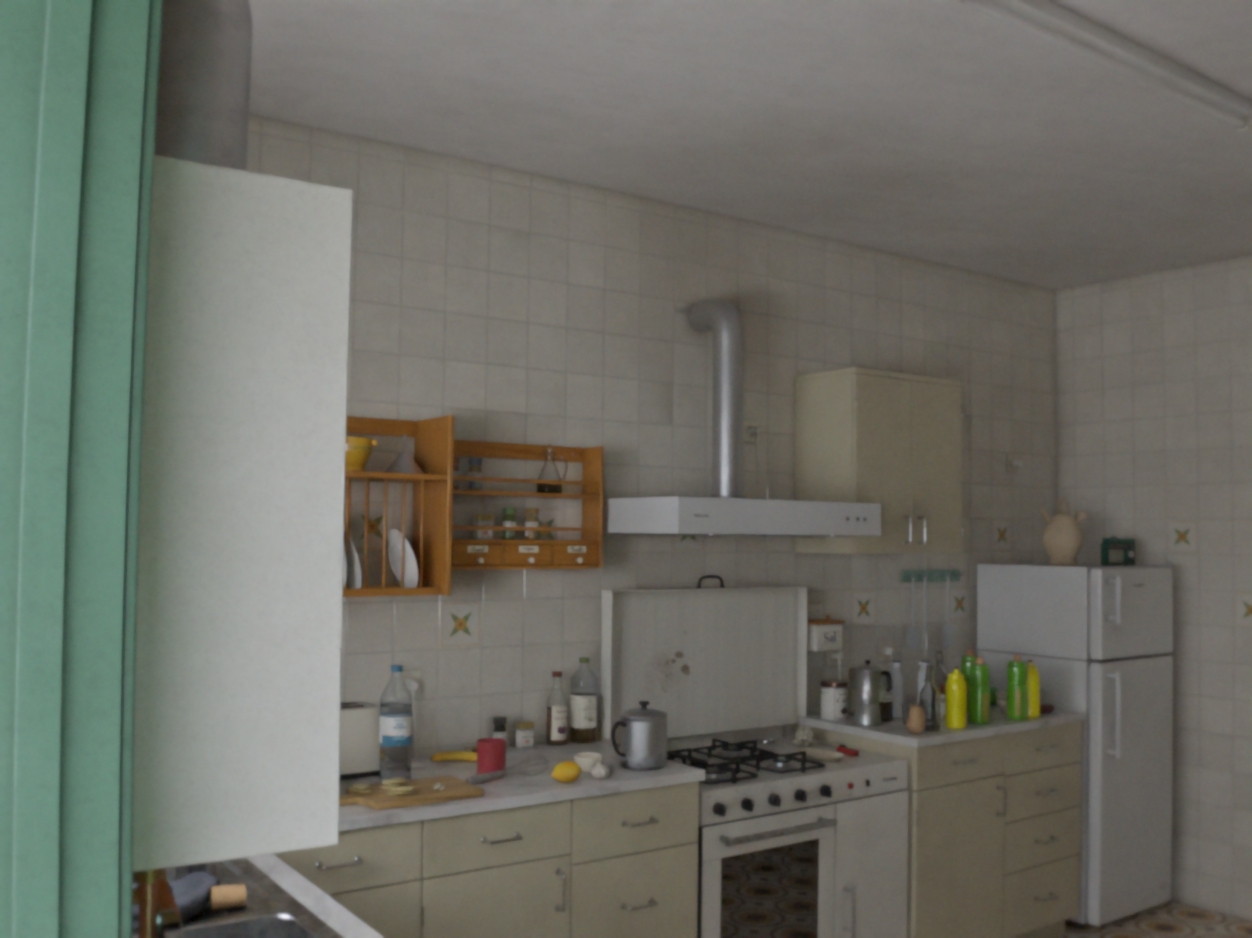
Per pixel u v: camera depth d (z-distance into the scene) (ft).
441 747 11.500
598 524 12.276
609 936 10.205
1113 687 14.630
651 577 13.072
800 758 12.394
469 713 11.692
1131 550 15.949
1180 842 15.673
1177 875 15.679
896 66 9.349
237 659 3.201
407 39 8.951
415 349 11.492
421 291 11.551
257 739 3.224
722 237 13.863
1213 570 15.481
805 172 12.188
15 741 2.361
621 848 10.314
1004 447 16.870
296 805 3.281
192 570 3.139
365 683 11.062
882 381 13.865
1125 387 16.694
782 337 14.370
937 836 12.777
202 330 3.177
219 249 3.211
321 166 10.983
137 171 2.575
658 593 12.904
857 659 14.938
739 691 13.536
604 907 10.186
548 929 9.846
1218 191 12.468
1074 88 9.700
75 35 2.473
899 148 11.363
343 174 11.111
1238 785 15.042
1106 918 14.416
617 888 10.273
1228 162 11.485
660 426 13.222
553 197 12.494
